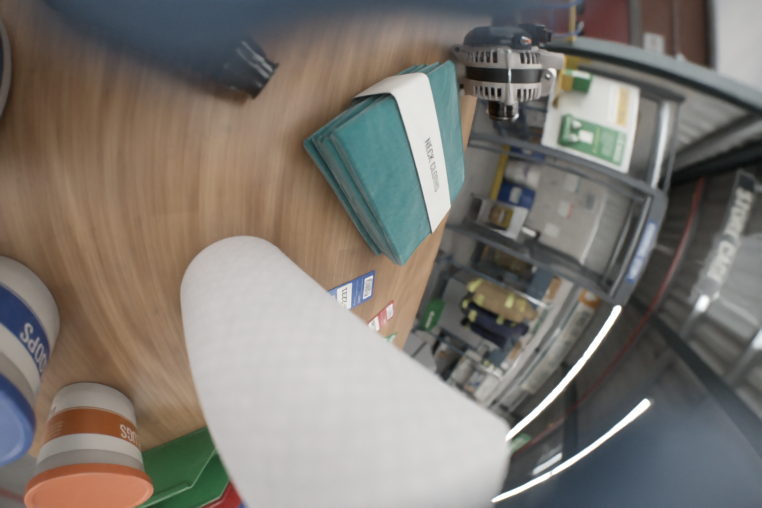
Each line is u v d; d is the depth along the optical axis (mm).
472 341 3055
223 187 141
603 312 3136
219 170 133
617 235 2781
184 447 153
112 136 60
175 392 152
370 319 414
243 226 169
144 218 100
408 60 211
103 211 72
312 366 73
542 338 4192
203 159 120
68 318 58
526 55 186
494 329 2082
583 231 3236
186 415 167
